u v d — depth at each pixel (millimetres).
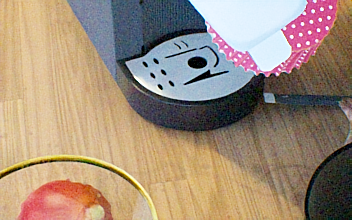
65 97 716
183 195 623
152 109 674
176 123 671
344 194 405
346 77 719
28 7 826
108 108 703
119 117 693
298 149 654
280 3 295
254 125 678
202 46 713
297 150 653
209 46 713
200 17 725
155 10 702
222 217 604
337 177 391
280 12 296
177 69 691
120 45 695
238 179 632
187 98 662
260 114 688
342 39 761
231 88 669
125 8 671
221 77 680
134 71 692
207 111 659
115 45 693
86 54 762
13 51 771
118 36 688
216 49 709
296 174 633
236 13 293
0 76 743
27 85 732
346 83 713
